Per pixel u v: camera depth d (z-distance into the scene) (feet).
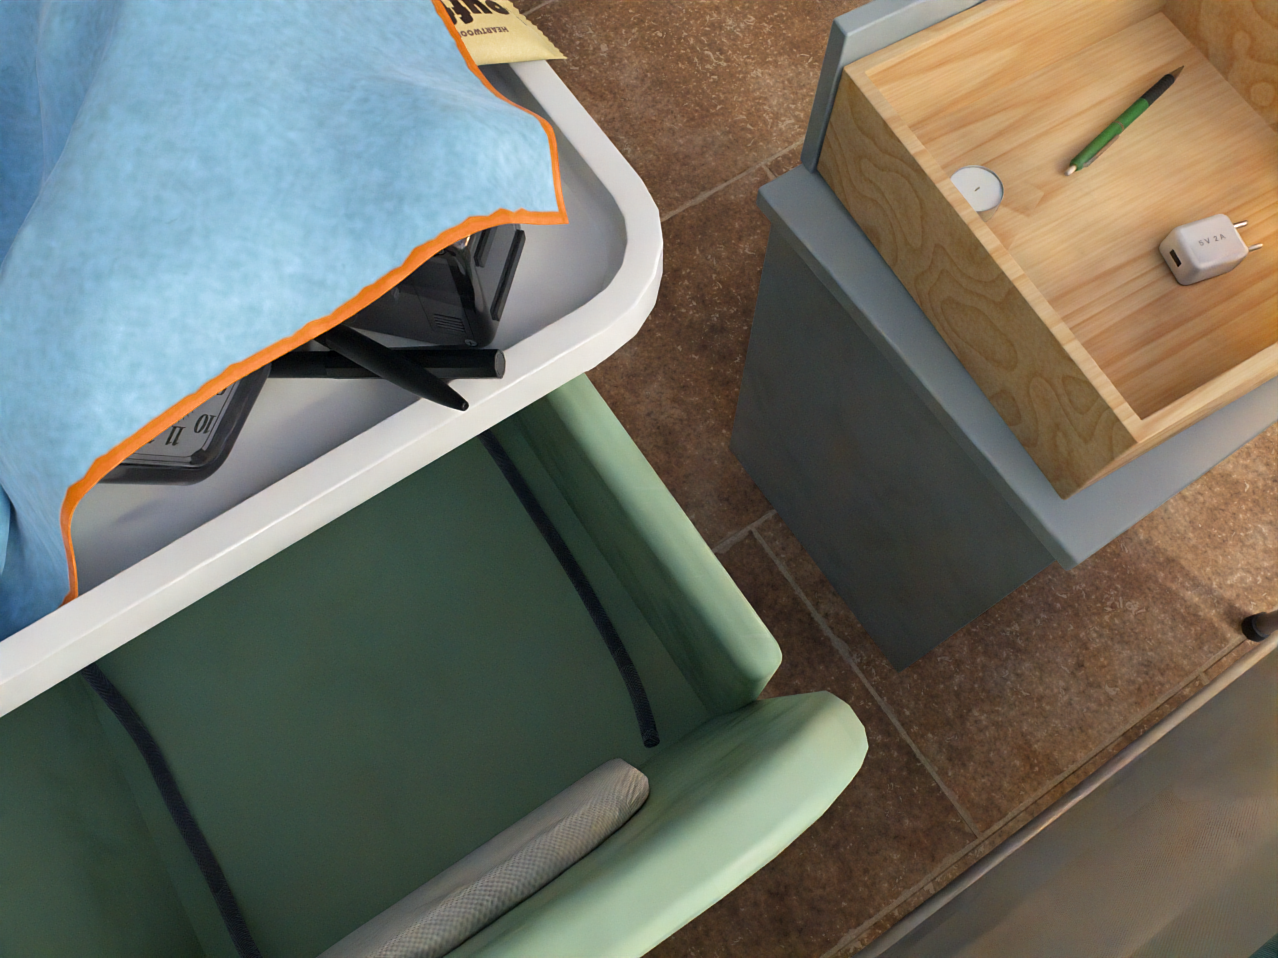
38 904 1.204
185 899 1.556
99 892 1.349
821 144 2.204
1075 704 3.402
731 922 3.173
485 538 1.763
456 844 1.580
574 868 0.889
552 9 4.565
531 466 1.811
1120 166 2.257
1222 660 3.447
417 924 0.879
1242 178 2.246
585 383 1.320
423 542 1.762
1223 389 1.730
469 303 1.129
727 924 3.171
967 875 2.766
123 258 0.940
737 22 4.520
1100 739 3.359
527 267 1.302
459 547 1.758
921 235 2.007
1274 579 3.548
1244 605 3.516
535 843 0.909
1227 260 2.088
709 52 4.459
